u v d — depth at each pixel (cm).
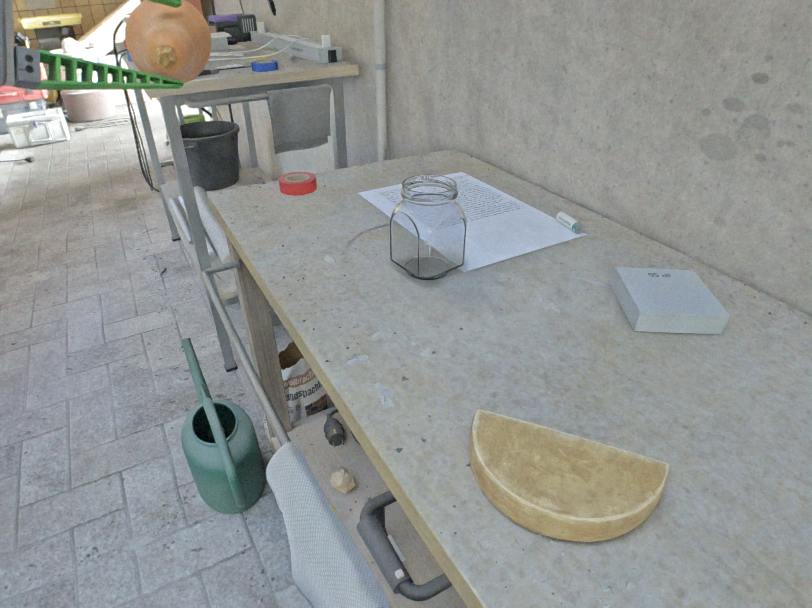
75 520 113.2
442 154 99.1
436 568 85.3
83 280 204.4
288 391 117.8
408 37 108.5
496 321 52.0
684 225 65.3
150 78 34.7
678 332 50.0
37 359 161.8
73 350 165.9
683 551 30.9
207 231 178.7
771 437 38.6
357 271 60.5
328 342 49.0
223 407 125.6
